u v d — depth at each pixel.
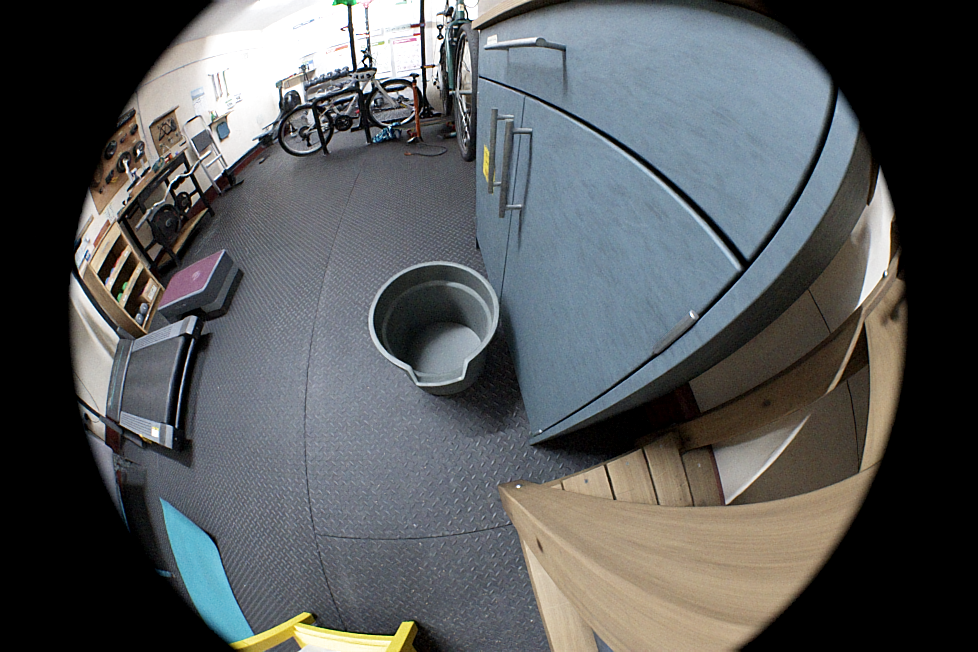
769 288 0.074
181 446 0.384
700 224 0.111
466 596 0.384
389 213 1.192
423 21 1.314
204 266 0.726
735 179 0.077
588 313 0.269
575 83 0.175
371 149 1.782
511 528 0.509
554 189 0.288
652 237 0.155
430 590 0.387
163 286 0.907
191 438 0.466
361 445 0.609
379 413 0.667
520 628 0.313
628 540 0.081
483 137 0.579
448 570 0.431
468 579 0.417
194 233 1.282
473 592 0.393
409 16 1.943
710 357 0.206
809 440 0.157
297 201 1.328
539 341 0.449
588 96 0.167
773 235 0.067
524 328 0.532
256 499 0.440
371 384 0.714
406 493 0.548
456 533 0.496
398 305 0.657
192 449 0.442
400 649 0.171
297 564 0.351
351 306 0.867
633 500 0.361
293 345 0.763
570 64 0.166
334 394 0.684
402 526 0.494
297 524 0.435
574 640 0.177
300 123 2.489
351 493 0.527
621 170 0.166
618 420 0.676
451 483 0.574
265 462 0.521
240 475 0.467
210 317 0.795
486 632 0.305
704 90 0.066
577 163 0.224
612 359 0.233
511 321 0.637
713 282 0.110
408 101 3.250
